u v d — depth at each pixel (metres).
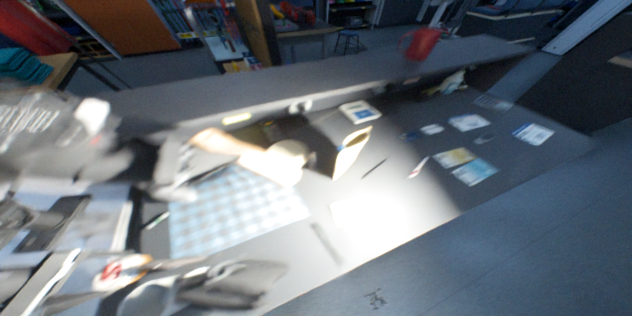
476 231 1.226
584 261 1.115
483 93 0.898
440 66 0.590
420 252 1.137
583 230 1.239
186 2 1.598
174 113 0.409
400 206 0.499
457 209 0.496
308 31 1.470
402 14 4.183
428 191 0.531
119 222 0.464
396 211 0.490
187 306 0.351
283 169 0.349
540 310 0.961
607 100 1.349
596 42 1.276
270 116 0.711
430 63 0.604
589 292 1.014
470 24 2.357
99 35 2.715
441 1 1.737
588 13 2.851
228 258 0.411
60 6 2.262
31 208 0.377
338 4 3.746
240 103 0.438
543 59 3.188
